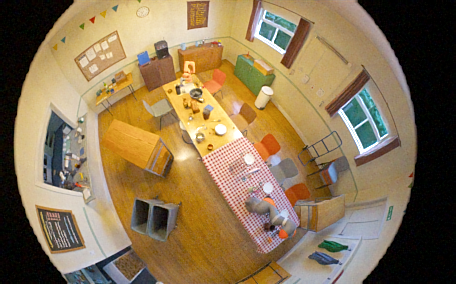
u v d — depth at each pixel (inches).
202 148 75.05
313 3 24.34
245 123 97.68
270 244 55.42
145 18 58.87
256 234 57.96
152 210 54.43
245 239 79.67
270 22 71.89
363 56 21.62
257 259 72.11
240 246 77.12
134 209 53.54
